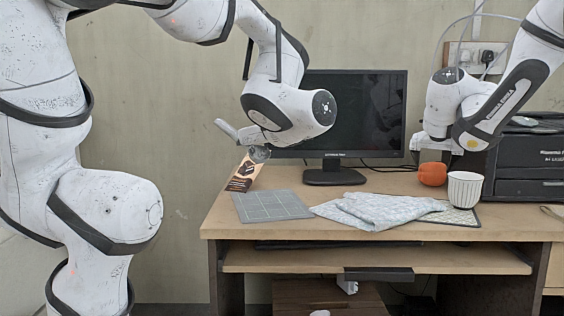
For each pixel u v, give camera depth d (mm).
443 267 930
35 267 1120
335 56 1417
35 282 1121
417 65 1425
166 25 572
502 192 1038
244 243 1048
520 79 758
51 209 520
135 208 517
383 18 1389
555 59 732
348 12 1384
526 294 973
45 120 457
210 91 1444
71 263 534
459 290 1350
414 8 1382
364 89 1216
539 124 1106
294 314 1050
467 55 1345
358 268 921
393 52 1415
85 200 512
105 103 1454
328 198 1083
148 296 1629
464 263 949
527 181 1032
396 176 1316
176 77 1433
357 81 1212
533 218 947
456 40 1406
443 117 983
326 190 1156
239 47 1410
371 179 1277
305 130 760
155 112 1461
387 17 1388
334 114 757
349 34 1401
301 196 1098
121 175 546
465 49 1365
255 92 721
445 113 966
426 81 1437
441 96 934
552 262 922
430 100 967
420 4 1379
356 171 1320
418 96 1449
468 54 1344
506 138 1013
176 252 1586
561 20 688
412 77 1434
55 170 546
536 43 732
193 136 1481
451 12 1385
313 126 741
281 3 1378
